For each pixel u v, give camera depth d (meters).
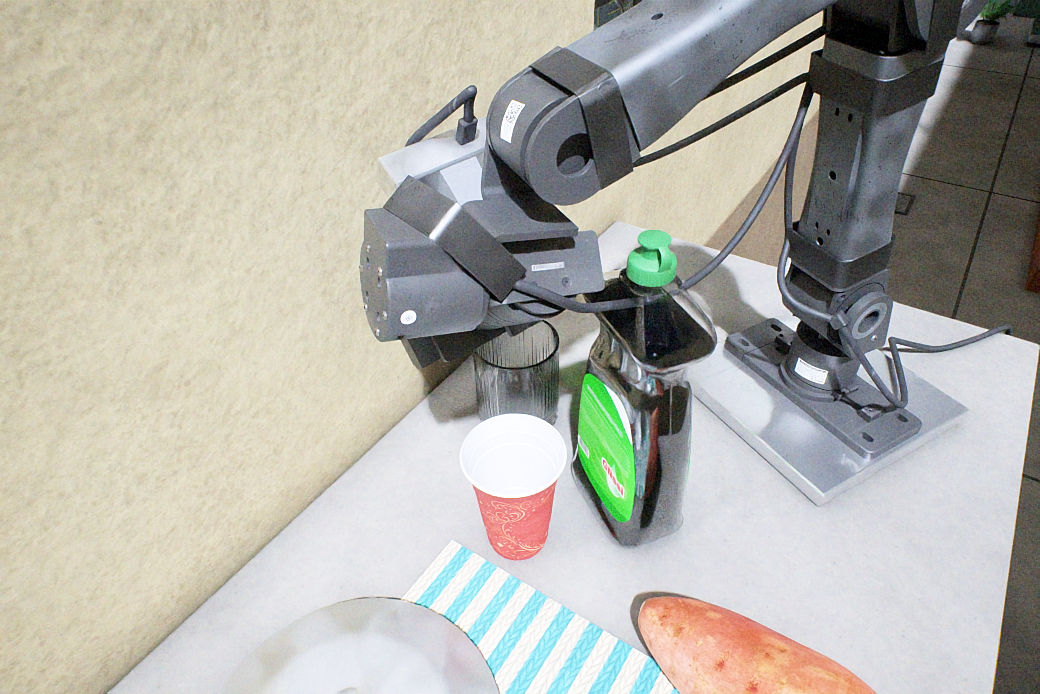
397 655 0.474
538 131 0.336
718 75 0.362
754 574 0.540
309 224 0.494
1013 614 1.542
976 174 3.172
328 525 0.586
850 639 0.498
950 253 2.672
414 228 0.360
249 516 0.549
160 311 0.417
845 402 0.644
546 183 0.357
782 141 1.722
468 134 0.431
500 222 0.380
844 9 0.434
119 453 0.428
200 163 0.405
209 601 0.534
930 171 3.207
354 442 0.634
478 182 0.437
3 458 0.369
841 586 0.530
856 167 0.482
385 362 0.631
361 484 0.619
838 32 0.459
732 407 0.656
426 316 0.371
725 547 0.559
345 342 0.573
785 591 0.528
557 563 0.552
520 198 0.412
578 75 0.345
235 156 0.423
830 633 0.502
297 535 0.579
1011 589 1.588
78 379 0.389
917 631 0.501
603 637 0.500
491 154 0.397
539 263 0.399
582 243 0.412
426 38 0.527
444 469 0.630
